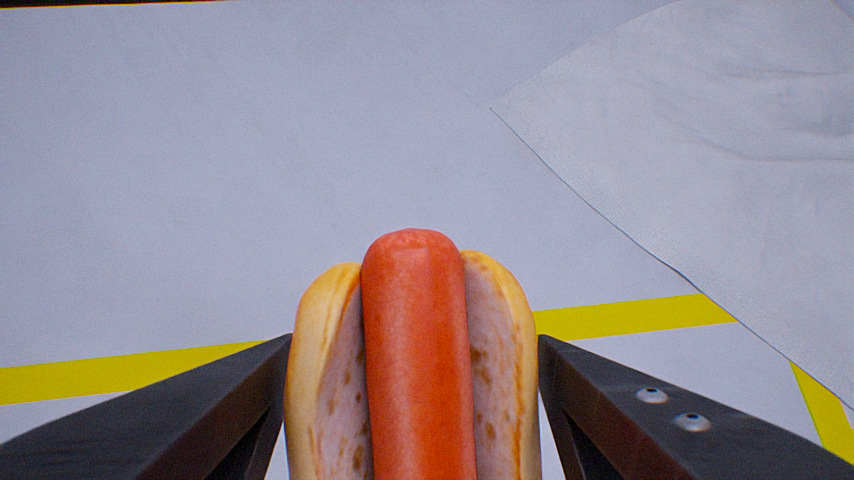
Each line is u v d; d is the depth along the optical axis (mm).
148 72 520
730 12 600
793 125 532
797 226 493
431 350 119
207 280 440
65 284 432
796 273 473
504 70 548
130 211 461
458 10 578
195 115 504
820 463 81
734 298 460
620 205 491
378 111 518
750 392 430
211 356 416
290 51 541
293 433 124
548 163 504
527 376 126
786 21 599
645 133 519
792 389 433
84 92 507
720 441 87
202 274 442
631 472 96
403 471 120
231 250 452
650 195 496
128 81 515
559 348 131
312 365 121
